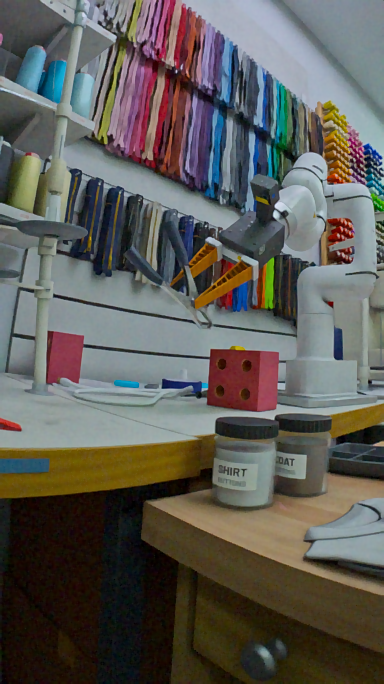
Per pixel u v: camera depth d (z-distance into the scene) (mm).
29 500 619
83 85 866
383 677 172
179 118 1350
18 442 286
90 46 958
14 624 517
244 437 363
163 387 909
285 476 391
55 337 772
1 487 249
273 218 733
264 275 1488
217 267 1311
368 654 187
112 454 325
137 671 304
